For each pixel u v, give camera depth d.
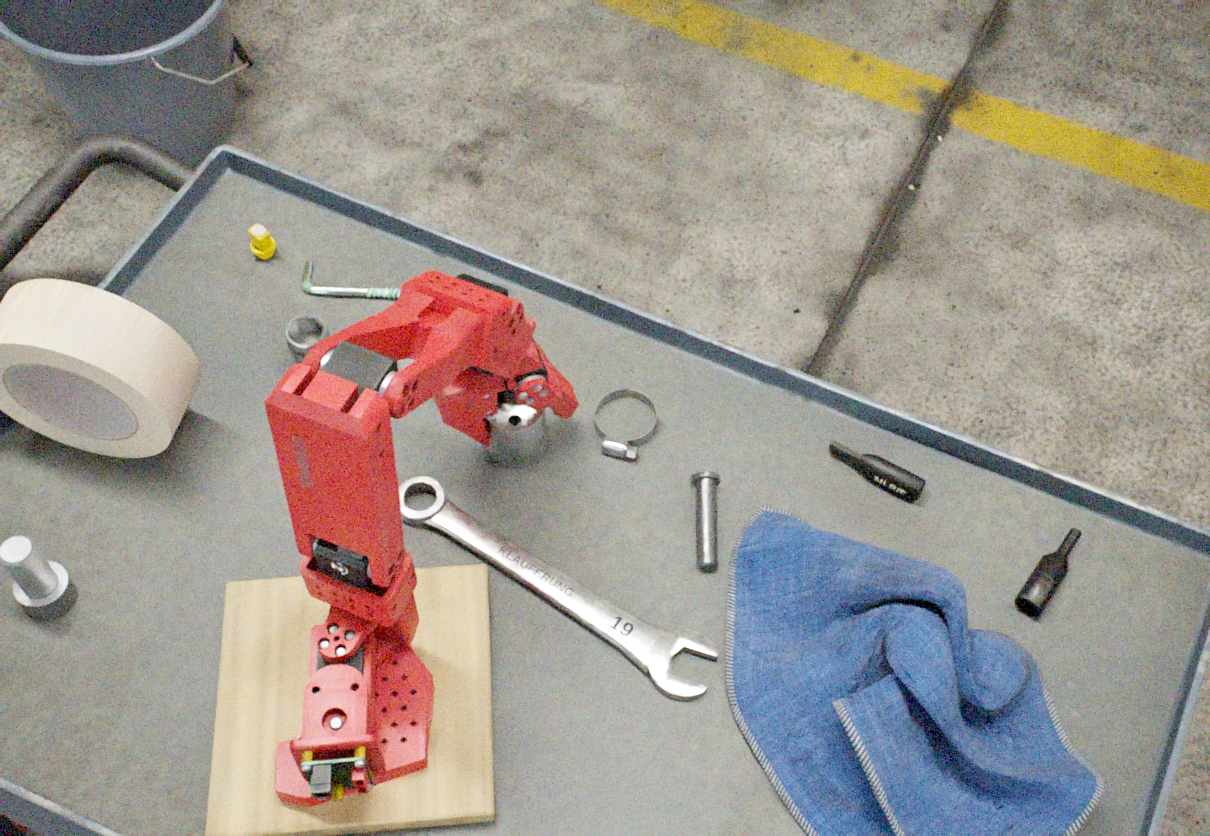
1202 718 1.820
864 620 0.901
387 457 0.733
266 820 0.864
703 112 2.318
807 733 0.897
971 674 0.883
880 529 0.982
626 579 0.960
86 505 0.985
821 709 0.894
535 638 0.939
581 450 1.010
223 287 1.077
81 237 2.175
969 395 2.053
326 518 0.771
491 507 0.987
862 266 2.174
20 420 0.990
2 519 0.979
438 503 0.974
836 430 1.021
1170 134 2.299
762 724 0.901
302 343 1.026
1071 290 2.147
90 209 2.201
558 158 2.267
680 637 0.932
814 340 2.098
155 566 0.962
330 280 1.082
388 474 0.743
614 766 0.897
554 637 0.939
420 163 2.258
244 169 1.126
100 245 2.168
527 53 2.378
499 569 0.963
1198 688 0.906
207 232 1.102
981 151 2.281
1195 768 1.789
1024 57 2.380
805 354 2.086
